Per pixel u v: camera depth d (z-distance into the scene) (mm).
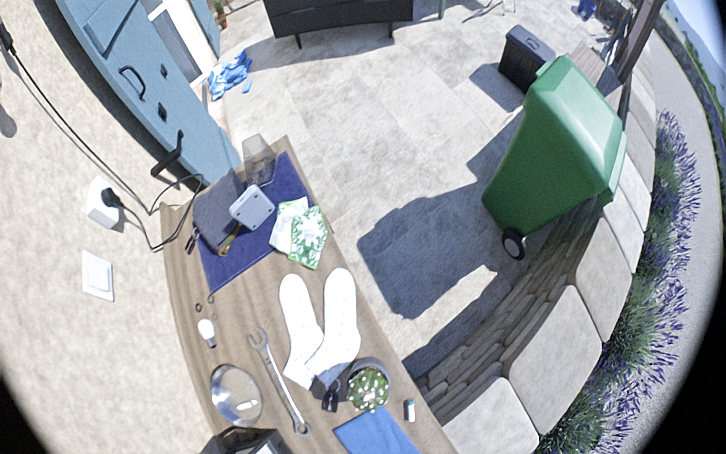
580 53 1174
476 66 1935
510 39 1543
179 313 440
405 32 2290
